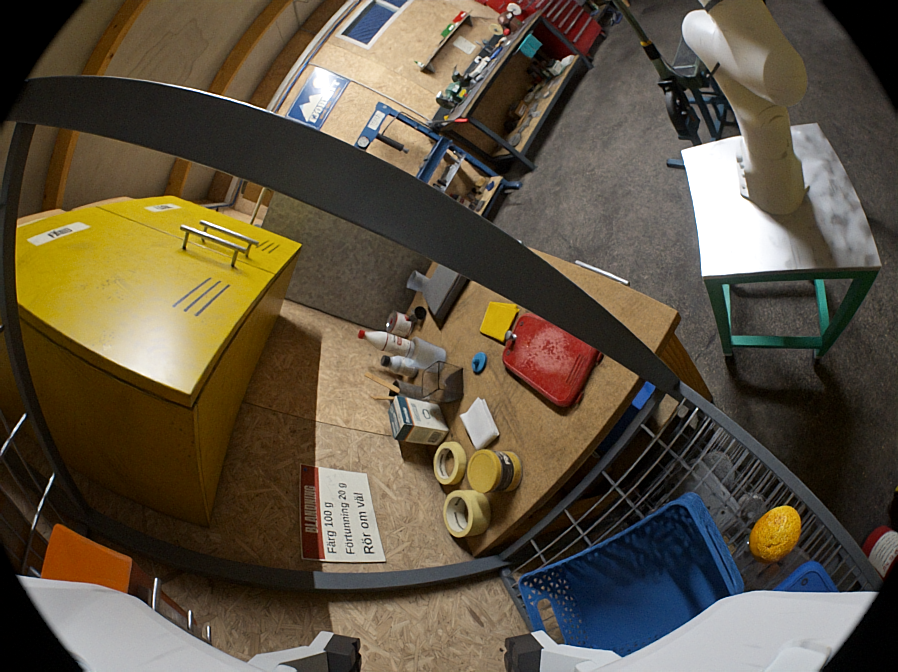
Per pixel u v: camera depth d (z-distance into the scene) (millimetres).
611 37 1697
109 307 163
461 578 404
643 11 1251
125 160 592
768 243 293
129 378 147
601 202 1562
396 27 1655
